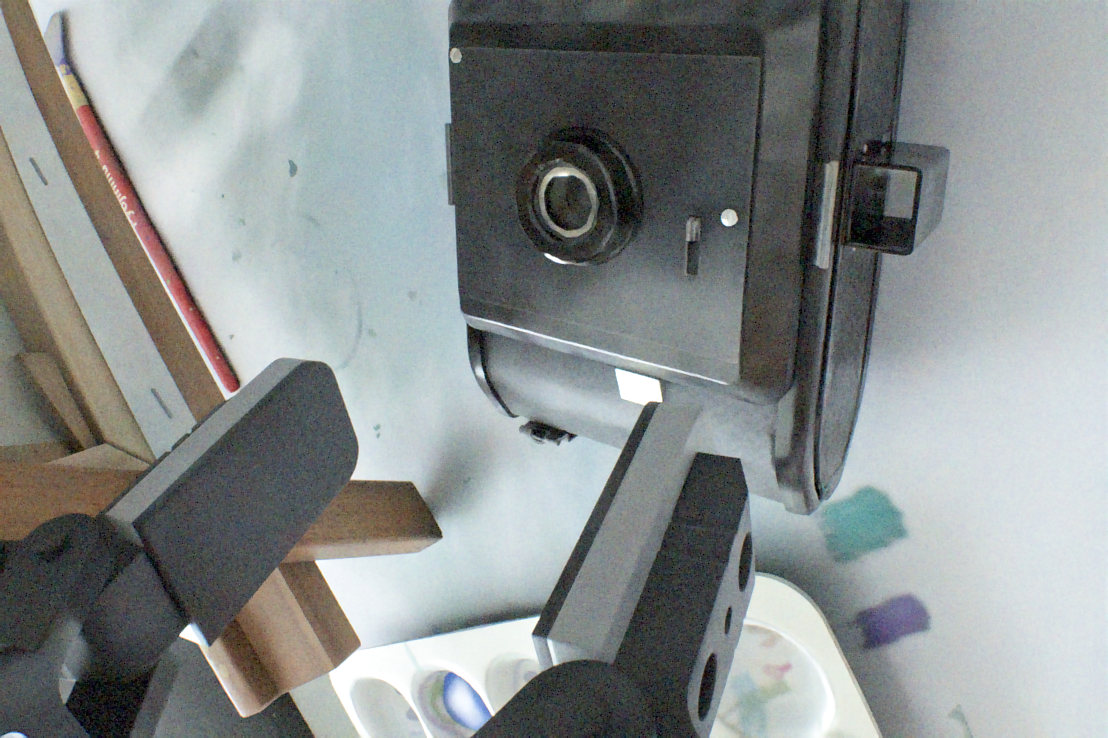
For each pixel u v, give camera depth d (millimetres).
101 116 365
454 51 169
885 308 189
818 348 157
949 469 190
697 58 140
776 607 211
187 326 367
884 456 198
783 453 165
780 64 136
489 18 165
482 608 301
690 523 89
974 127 168
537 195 160
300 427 123
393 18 251
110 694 99
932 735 208
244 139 309
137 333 254
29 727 75
